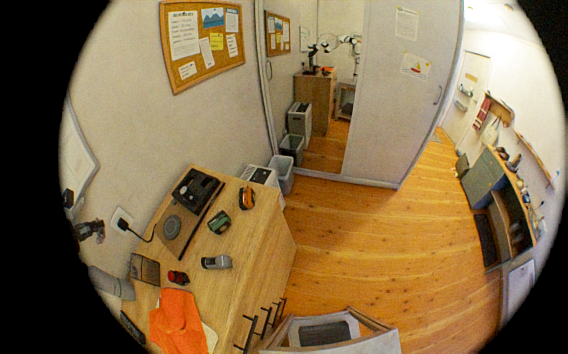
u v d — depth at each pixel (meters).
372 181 1.408
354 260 0.921
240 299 0.199
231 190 0.413
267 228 0.385
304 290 0.753
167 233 0.244
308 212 1.247
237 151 0.868
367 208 1.268
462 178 1.404
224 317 0.143
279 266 0.544
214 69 0.514
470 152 1.545
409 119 0.917
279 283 0.565
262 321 0.327
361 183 1.467
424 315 0.428
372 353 0.124
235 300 0.185
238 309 0.196
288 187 1.300
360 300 0.672
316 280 0.813
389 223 1.136
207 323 0.113
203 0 0.244
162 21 0.148
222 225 0.298
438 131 2.444
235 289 0.206
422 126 0.917
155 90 0.265
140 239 0.204
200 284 0.189
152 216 0.289
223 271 0.233
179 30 0.242
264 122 1.165
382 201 1.315
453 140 2.111
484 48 0.739
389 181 1.387
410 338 0.299
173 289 0.143
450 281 0.571
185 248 0.242
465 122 1.723
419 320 0.409
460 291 0.439
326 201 1.334
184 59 0.334
